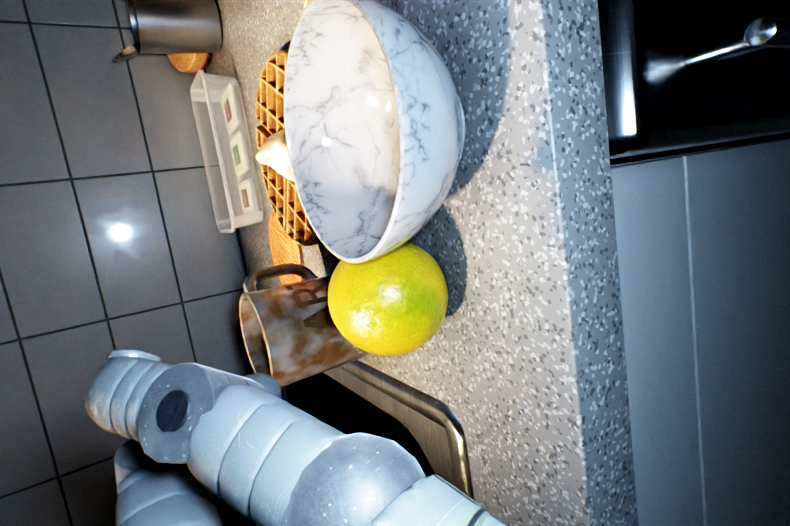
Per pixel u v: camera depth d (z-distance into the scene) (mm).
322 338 344
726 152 352
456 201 259
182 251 692
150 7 523
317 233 274
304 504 61
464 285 269
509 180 222
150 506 79
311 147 292
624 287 295
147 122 659
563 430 226
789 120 314
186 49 570
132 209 656
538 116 200
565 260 205
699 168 334
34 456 615
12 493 608
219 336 726
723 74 265
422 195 198
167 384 81
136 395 83
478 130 233
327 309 350
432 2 241
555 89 195
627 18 224
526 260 224
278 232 534
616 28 227
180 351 698
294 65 261
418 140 183
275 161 416
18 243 594
